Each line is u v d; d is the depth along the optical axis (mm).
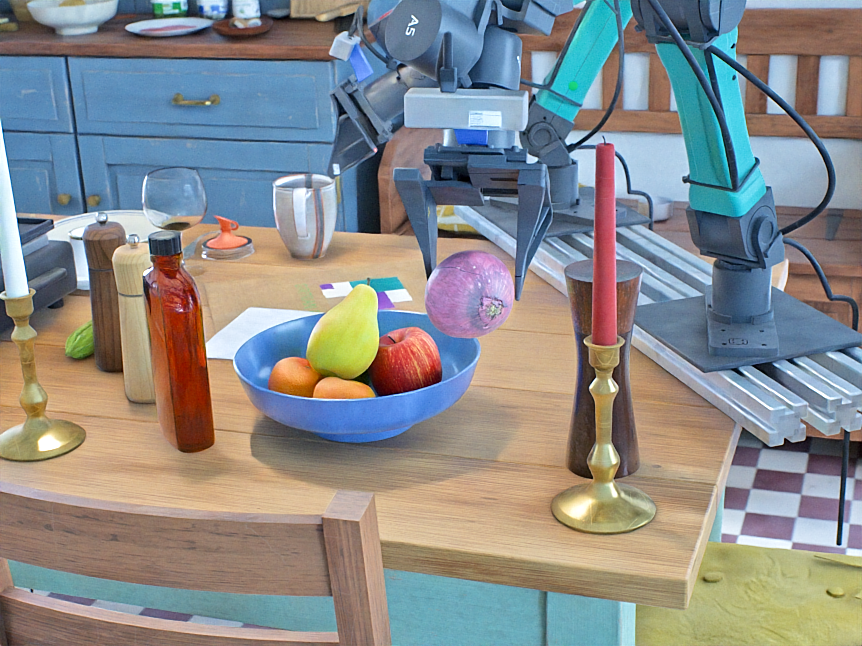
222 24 3124
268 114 3025
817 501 2817
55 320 1763
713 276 1498
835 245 2876
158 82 3086
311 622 1326
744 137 1399
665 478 1286
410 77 1882
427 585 1267
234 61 3012
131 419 1464
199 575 1033
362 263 1929
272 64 2985
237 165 3099
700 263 1737
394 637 1300
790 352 1435
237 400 1498
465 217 2091
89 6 3166
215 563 1026
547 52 3229
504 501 1256
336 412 1304
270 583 1024
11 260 1340
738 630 1536
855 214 3077
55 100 3193
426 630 1285
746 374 1405
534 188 1067
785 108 1294
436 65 1044
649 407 1435
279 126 3026
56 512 1054
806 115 3067
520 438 1379
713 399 1428
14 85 3211
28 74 3188
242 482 1314
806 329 1494
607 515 1201
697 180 1419
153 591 1377
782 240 1518
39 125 3231
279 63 2979
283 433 1414
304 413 1315
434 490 1282
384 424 1318
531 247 1152
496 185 1110
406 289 1814
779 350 1441
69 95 3187
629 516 1201
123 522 1034
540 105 1882
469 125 1032
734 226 1420
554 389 1490
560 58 1847
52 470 1356
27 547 1080
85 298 1839
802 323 1511
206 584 1035
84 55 3116
